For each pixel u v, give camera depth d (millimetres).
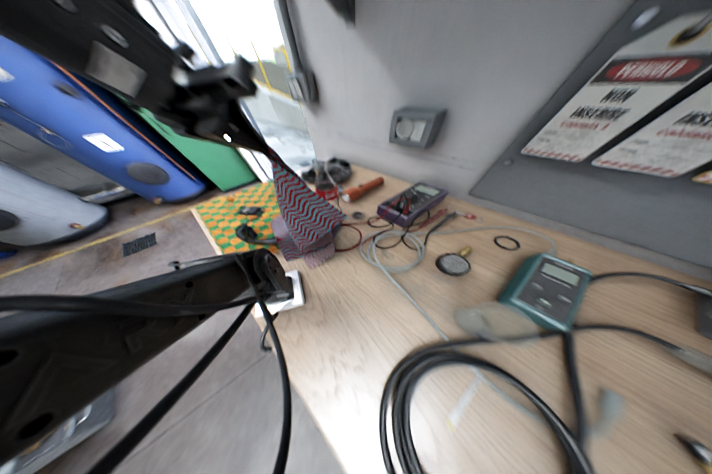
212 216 465
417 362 202
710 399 174
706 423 163
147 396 812
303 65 475
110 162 1441
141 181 1576
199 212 484
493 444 164
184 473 645
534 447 161
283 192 244
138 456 683
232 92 105
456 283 280
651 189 226
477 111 296
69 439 656
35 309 51
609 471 149
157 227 1760
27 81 1010
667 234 244
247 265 178
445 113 325
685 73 155
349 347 228
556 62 213
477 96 283
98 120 1262
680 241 241
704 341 206
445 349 219
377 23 303
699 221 219
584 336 218
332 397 195
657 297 244
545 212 326
